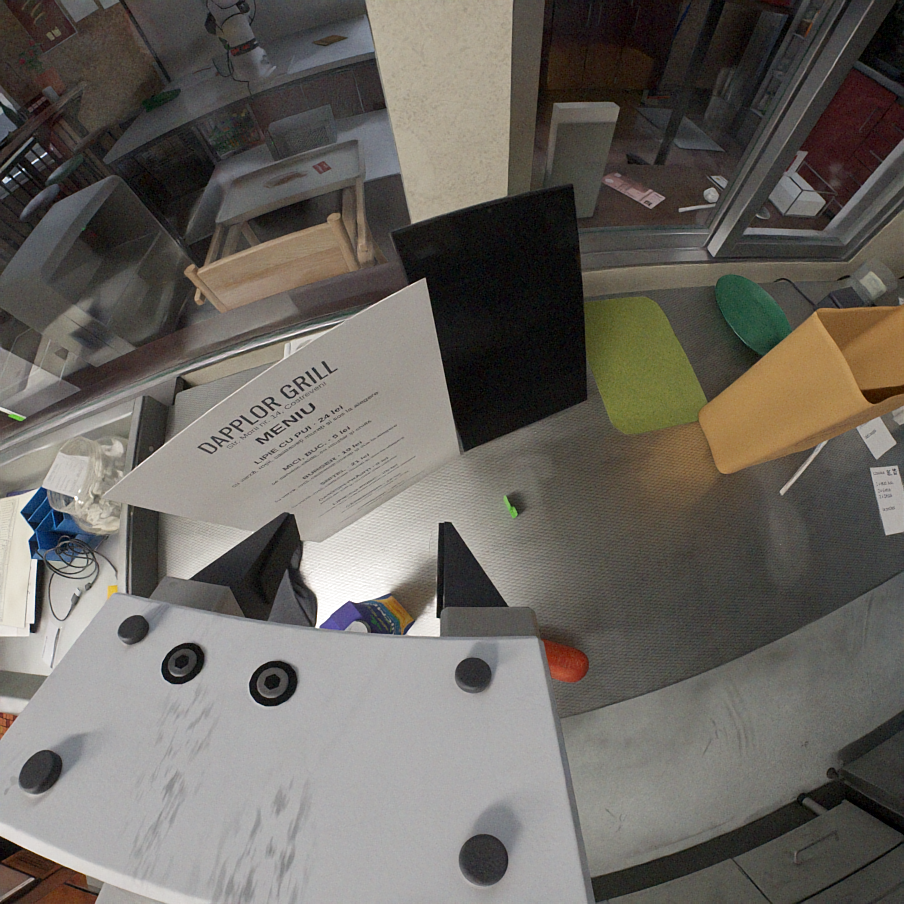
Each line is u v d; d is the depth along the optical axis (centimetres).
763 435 31.5
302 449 23.0
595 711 95.9
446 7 17.9
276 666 5.0
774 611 34.4
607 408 44.7
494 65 22.7
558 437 44.4
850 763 66.9
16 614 44.3
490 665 5.4
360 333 17.2
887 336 25.3
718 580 36.7
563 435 44.4
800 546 36.4
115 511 44.3
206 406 50.9
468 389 35.5
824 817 59.3
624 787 85.7
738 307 48.6
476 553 40.7
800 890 43.9
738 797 78.2
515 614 7.9
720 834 74.5
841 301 40.9
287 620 37.9
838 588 33.8
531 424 45.2
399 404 25.6
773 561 36.4
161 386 53.5
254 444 19.4
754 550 37.2
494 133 29.3
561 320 33.4
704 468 41.3
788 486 38.5
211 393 51.6
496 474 43.5
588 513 41.0
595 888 73.6
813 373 23.8
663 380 45.4
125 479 14.6
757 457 33.3
